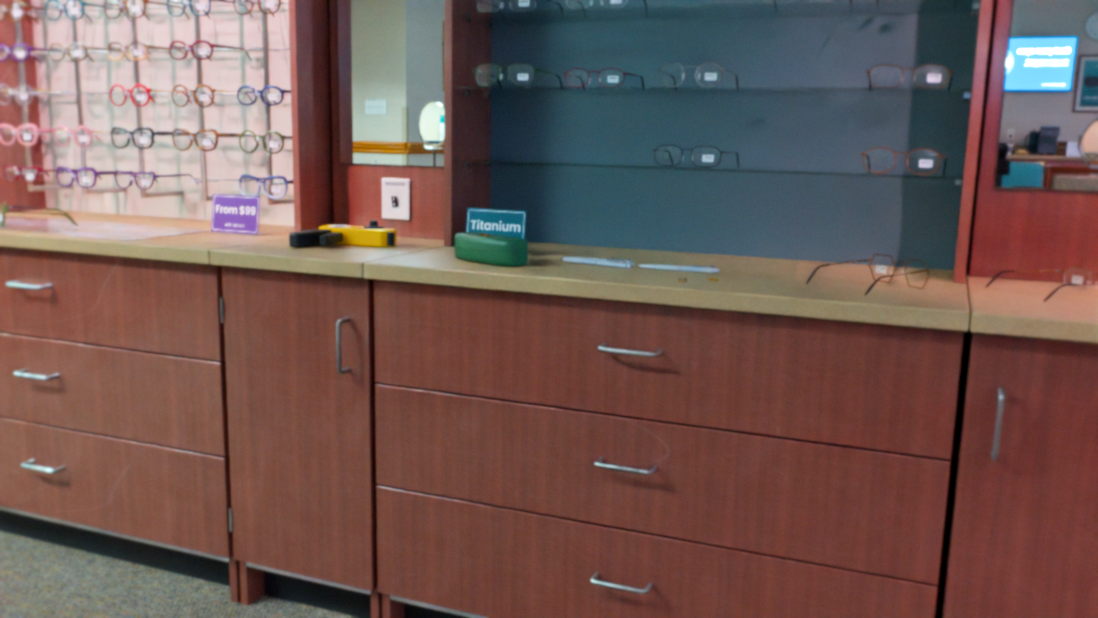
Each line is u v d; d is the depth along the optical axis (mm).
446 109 1936
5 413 2179
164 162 2461
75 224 2179
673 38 1920
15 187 2548
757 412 1518
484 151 2084
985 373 1382
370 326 1776
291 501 1905
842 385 1461
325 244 1892
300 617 1978
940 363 1403
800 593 1539
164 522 2046
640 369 1581
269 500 1926
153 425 2013
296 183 2102
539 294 1628
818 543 1515
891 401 1438
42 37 2549
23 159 2563
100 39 2475
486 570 1758
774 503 1532
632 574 1647
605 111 1997
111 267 1986
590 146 2022
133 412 2028
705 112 1919
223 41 2331
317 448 1859
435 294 1705
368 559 1856
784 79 1852
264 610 2003
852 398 1459
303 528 1905
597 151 2018
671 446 1582
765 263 1832
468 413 1719
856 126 1816
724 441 1546
